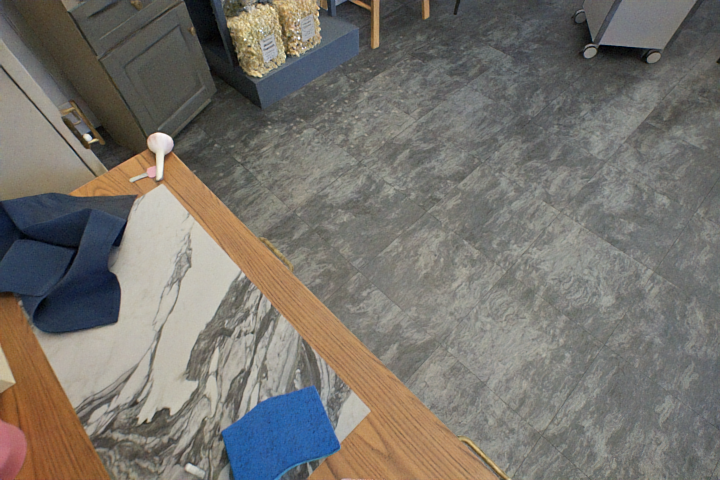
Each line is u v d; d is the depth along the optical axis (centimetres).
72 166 58.8
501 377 129.0
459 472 37.9
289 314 47.0
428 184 174.4
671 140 187.4
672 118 195.8
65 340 45.3
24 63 162.9
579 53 226.9
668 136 188.9
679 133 189.9
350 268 152.0
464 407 124.2
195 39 174.4
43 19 134.6
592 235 158.7
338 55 218.2
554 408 123.6
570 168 178.5
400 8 256.5
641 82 211.7
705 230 159.2
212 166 182.1
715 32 236.6
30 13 135.2
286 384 42.3
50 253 49.3
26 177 55.2
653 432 119.5
